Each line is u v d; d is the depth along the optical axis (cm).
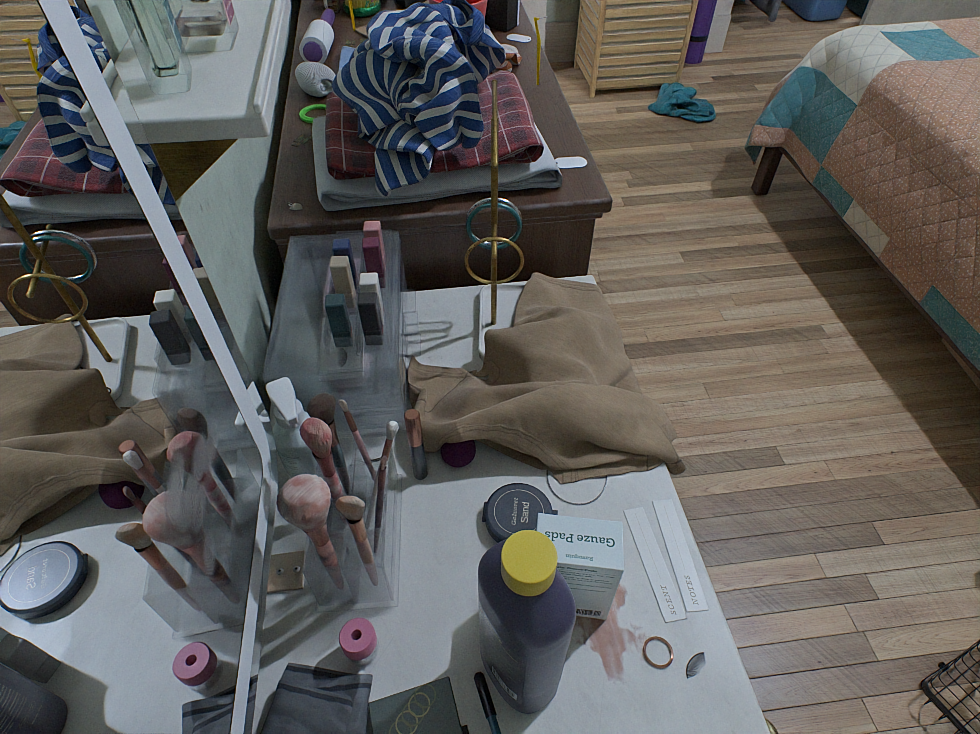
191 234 64.2
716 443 165.2
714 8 300.6
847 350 187.3
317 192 86.4
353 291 71.8
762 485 156.9
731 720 55.4
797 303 200.8
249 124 45.8
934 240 161.1
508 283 91.5
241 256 81.0
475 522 67.7
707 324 194.7
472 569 64.3
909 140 168.9
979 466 160.8
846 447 164.5
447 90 76.8
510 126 87.3
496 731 54.0
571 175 93.0
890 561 144.0
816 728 121.9
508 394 72.5
